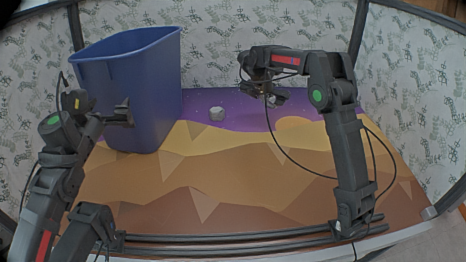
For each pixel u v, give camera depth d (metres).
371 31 0.836
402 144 0.760
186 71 1.031
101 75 0.505
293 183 0.666
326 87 0.391
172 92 0.766
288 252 0.496
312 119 0.927
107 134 0.680
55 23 0.609
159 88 0.657
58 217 0.265
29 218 0.218
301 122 0.906
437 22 0.434
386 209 0.586
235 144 0.790
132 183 0.637
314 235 0.532
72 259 0.276
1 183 0.408
